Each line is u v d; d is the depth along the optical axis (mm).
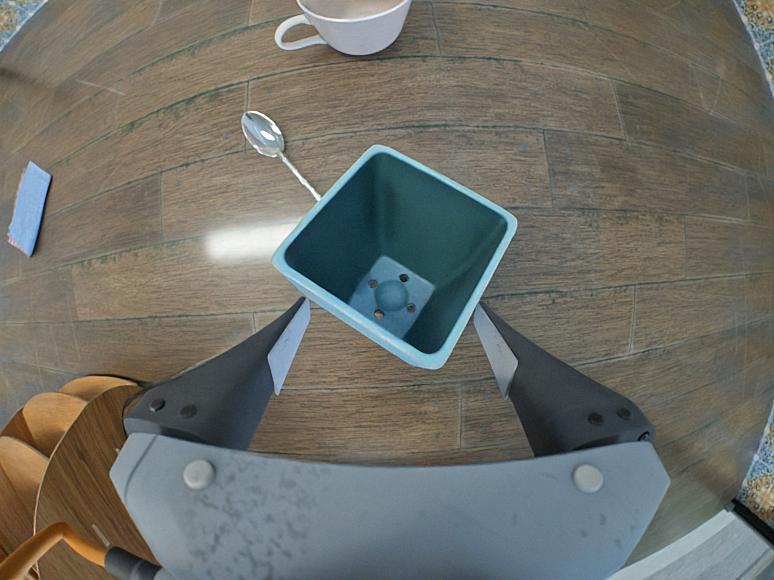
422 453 276
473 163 242
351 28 172
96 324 266
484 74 230
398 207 188
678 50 211
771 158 220
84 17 204
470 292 136
